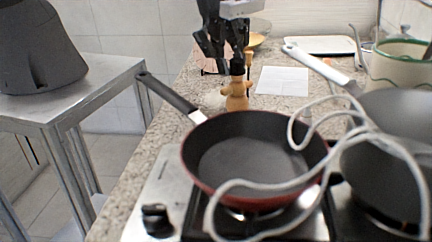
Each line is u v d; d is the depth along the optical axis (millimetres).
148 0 1707
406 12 838
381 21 1009
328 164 356
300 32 1100
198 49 853
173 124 646
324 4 1040
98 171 1898
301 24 1084
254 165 442
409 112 458
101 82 843
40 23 765
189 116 494
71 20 1823
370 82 566
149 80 557
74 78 847
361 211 424
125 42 1857
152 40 1830
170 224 419
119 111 2139
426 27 735
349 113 385
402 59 497
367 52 801
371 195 366
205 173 432
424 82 508
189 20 1740
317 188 465
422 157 442
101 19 1797
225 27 595
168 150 560
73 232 1210
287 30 1101
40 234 1513
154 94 2031
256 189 402
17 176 1719
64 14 1808
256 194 394
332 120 635
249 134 505
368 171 359
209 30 589
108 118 2183
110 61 979
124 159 1988
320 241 356
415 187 323
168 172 509
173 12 1726
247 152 468
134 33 1820
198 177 422
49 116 694
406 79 510
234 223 416
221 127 495
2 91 806
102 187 1776
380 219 409
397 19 892
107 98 853
